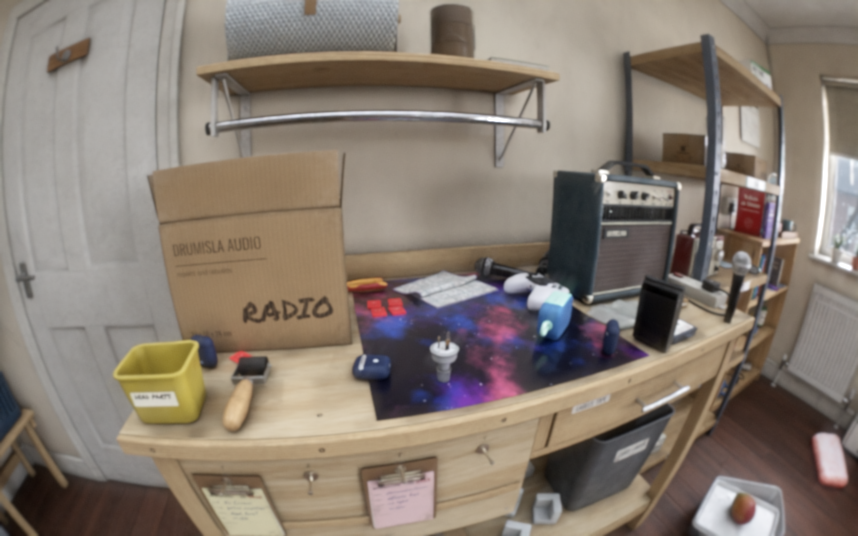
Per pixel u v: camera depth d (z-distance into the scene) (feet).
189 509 1.286
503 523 2.785
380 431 1.272
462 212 3.220
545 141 3.205
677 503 2.986
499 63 2.147
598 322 2.123
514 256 3.342
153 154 2.385
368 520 1.541
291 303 1.803
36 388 2.483
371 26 1.939
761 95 2.412
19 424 2.051
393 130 2.860
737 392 4.699
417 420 1.337
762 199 3.539
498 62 2.144
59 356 2.544
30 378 2.427
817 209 3.559
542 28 2.844
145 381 1.063
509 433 1.584
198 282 1.650
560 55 2.969
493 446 1.587
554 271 2.753
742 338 4.464
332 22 1.860
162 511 2.963
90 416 2.837
